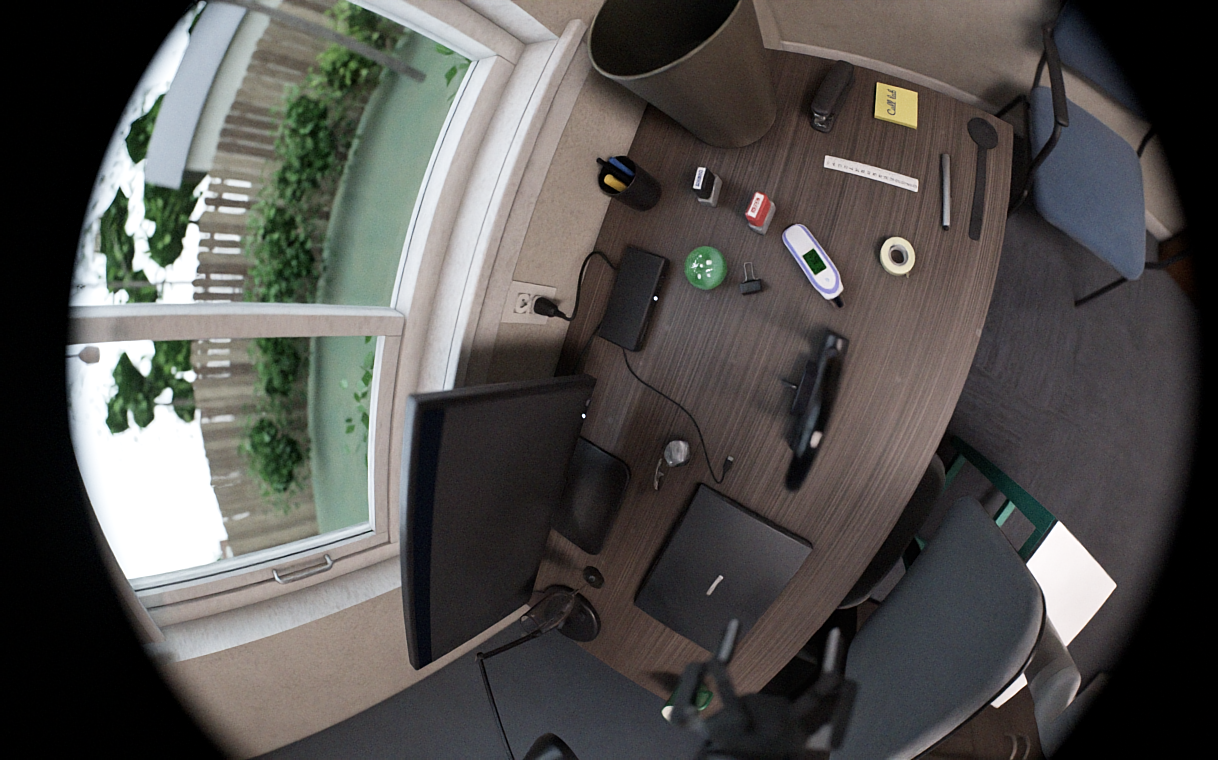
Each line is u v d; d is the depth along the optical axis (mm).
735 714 194
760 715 192
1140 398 498
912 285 478
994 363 898
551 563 833
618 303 682
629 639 743
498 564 572
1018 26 340
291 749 282
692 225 642
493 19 387
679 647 684
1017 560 278
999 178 376
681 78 362
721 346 630
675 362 669
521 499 563
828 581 546
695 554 639
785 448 585
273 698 291
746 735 181
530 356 711
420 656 453
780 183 565
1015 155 760
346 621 472
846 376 536
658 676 712
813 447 279
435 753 521
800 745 159
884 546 717
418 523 384
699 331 646
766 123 538
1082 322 682
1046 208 487
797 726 174
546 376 778
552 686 892
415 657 445
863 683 447
